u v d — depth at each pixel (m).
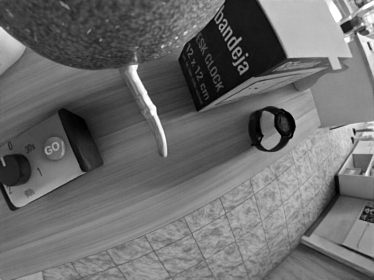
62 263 0.132
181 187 0.189
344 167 1.802
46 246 0.129
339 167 1.902
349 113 0.840
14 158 0.080
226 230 1.194
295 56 0.069
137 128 0.179
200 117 0.204
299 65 0.092
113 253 0.911
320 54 0.080
